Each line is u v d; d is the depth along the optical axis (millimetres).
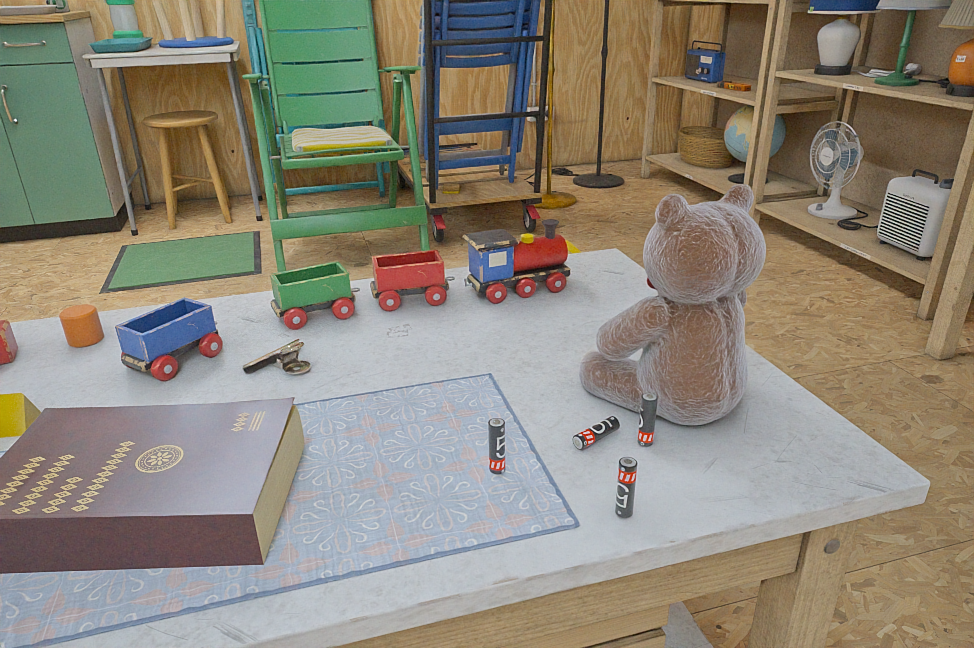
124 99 3112
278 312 854
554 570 504
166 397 726
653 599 606
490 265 900
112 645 453
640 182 3582
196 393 732
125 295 2402
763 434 646
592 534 534
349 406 701
